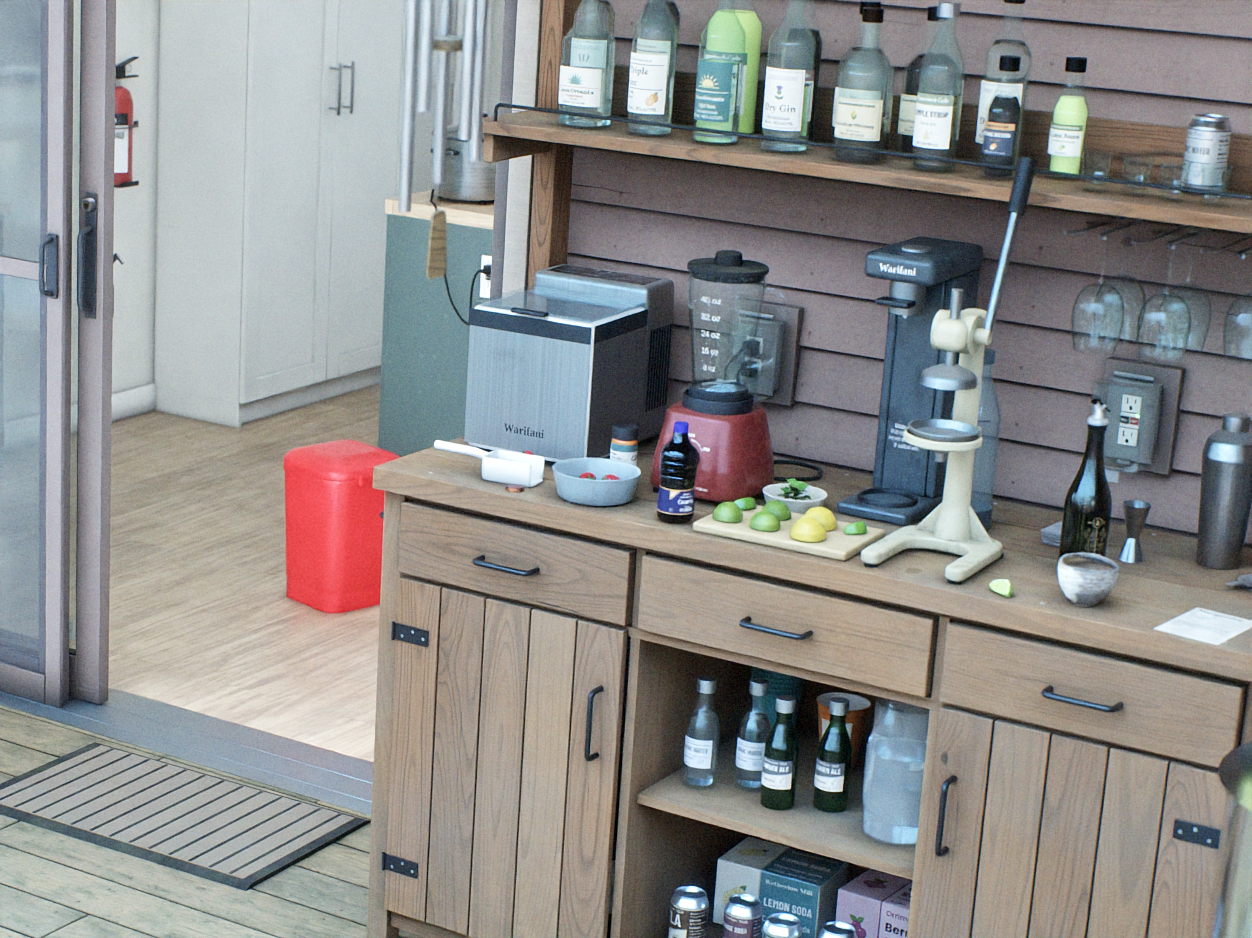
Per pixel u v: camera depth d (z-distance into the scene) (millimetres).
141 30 8577
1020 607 4150
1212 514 4352
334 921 5179
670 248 5051
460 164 7557
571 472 4697
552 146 5022
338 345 9156
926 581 4253
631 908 4758
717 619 4468
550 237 5068
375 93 9064
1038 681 4165
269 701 6337
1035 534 4534
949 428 4311
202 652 6655
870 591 4291
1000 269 4233
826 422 4948
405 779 4914
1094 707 4079
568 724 4683
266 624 6881
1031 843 4229
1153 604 4180
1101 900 4181
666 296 4951
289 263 8847
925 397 4609
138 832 5532
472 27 3498
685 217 5029
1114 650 4077
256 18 8440
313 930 5137
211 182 8655
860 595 4302
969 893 4309
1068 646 4145
